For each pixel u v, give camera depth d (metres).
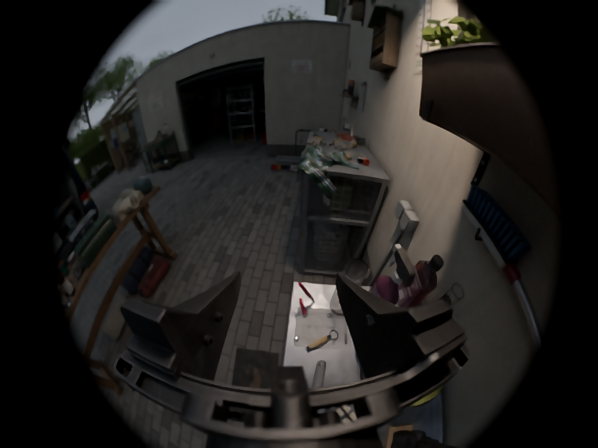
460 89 0.134
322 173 0.833
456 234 0.362
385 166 0.934
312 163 0.841
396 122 0.747
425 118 0.226
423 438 0.119
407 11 0.327
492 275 0.213
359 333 0.084
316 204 1.195
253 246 1.706
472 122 0.134
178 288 1.237
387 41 0.530
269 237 1.813
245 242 1.738
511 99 0.052
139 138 3.168
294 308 0.504
